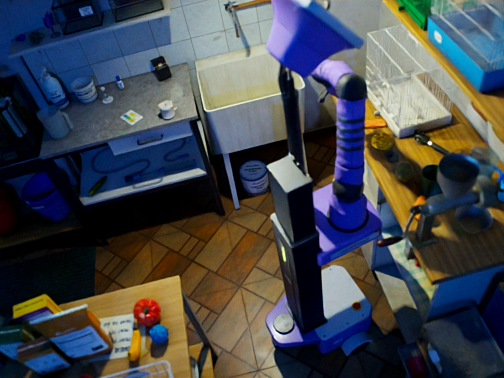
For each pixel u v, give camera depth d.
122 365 1.606
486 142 1.915
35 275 2.900
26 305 1.634
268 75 2.713
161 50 2.592
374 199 2.064
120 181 2.740
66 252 2.984
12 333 1.565
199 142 2.494
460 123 1.989
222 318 2.520
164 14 2.217
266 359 2.334
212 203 3.075
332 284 2.276
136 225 3.051
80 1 2.122
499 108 1.338
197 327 2.088
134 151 2.899
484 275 1.610
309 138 3.335
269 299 2.553
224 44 2.645
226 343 2.422
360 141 1.498
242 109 2.373
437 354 1.554
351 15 2.669
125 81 2.644
